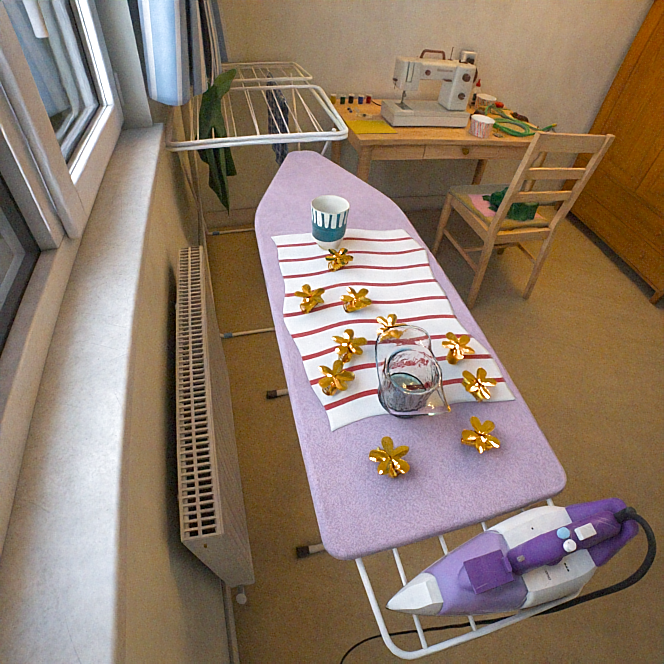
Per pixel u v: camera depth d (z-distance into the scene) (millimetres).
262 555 1215
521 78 2066
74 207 576
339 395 610
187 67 901
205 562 727
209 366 831
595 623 1086
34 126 456
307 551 1208
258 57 1740
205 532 607
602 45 1992
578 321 2013
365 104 1922
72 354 488
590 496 1370
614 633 1067
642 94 1979
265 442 1487
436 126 1772
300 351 664
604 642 1052
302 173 1087
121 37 829
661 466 1454
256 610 1104
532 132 1845
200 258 1050
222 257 2206
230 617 1017
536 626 1084
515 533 438
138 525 491
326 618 1098
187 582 683
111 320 531
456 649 1045
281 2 1582
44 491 369
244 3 1554
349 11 1664
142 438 589
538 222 1801
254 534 1259
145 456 587
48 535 341
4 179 459
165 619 511
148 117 985
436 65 1567
